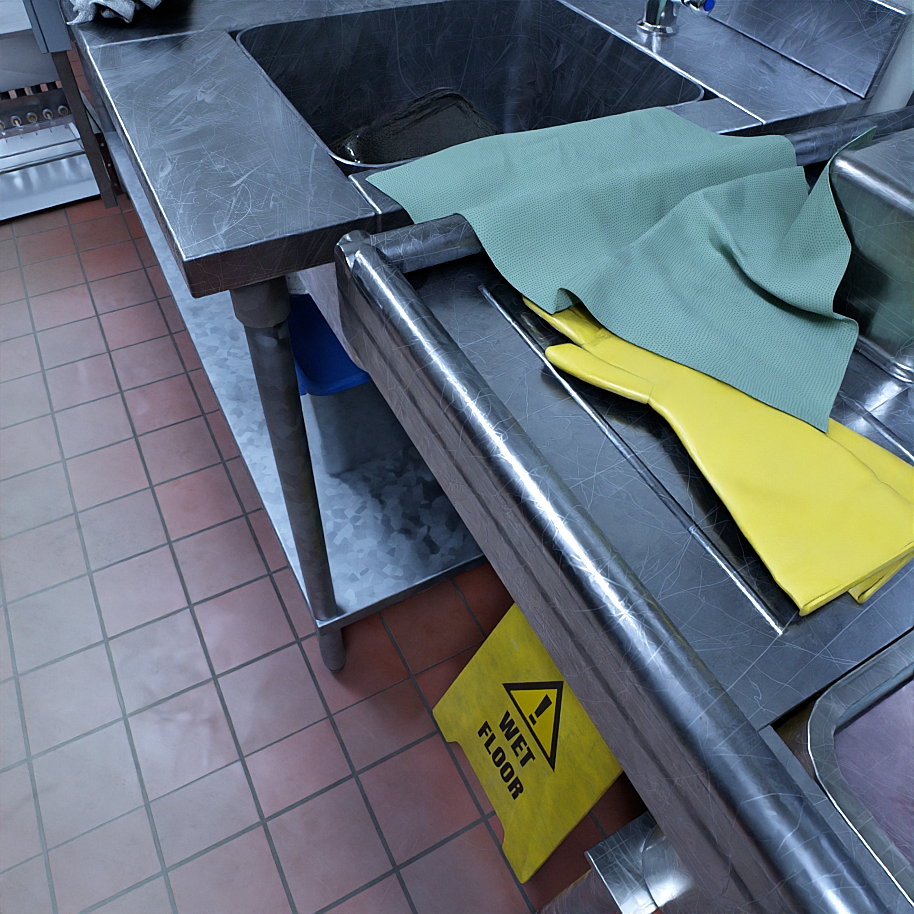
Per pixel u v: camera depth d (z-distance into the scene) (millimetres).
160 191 555
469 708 1075
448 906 1011
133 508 1426
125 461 1501
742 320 500
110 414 1585
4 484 1446
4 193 2105
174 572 1338
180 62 715
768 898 264
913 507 387
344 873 1031
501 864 1050
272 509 1179
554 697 884
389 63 897
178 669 1217
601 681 335
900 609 360
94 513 1413
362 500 1201
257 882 1017
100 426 1560
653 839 522
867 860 282
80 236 2016
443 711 1150
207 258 508
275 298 590
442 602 1328
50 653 1221
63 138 2335
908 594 366
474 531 426
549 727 904
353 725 1172
